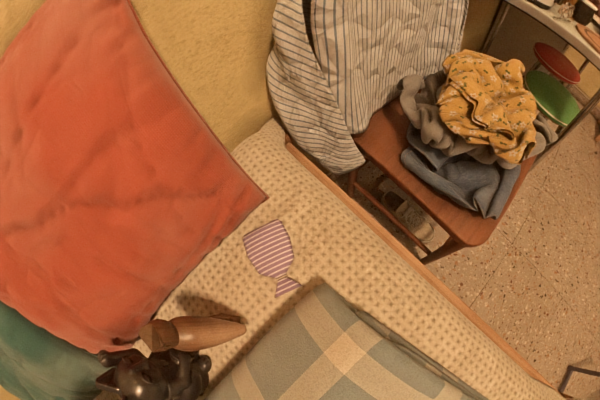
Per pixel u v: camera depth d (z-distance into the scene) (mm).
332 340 189
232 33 283
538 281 835
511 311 800
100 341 164
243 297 288
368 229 356
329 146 488
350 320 197
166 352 220
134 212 169
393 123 559
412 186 503
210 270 300
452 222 475
